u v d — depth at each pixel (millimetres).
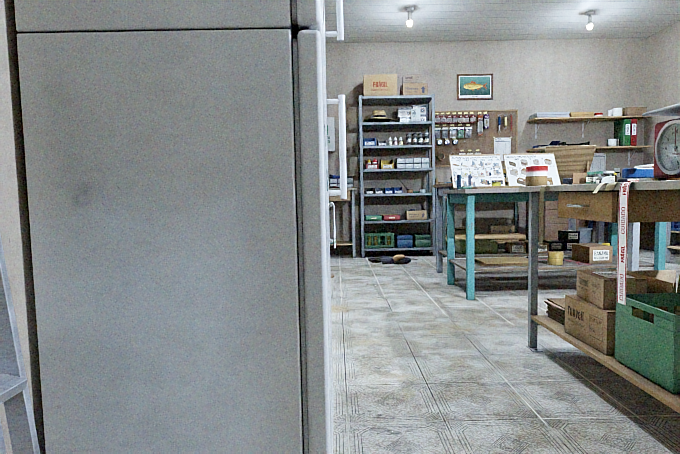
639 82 6216
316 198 1062
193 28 1035
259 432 1100
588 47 6175
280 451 1104
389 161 6109
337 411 1745
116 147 1049
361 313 3172
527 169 2323
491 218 6325
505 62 6177
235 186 1058
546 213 5727
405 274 4660
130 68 1036
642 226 6209
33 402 1091
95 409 1092
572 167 4212
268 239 1068
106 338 1080
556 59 6182
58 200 1056
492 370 2113
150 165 1052
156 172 1054
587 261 3662
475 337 2597
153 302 1075
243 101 1045
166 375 1088
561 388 1906
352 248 6265
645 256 5546
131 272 1069
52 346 1080
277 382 1092
